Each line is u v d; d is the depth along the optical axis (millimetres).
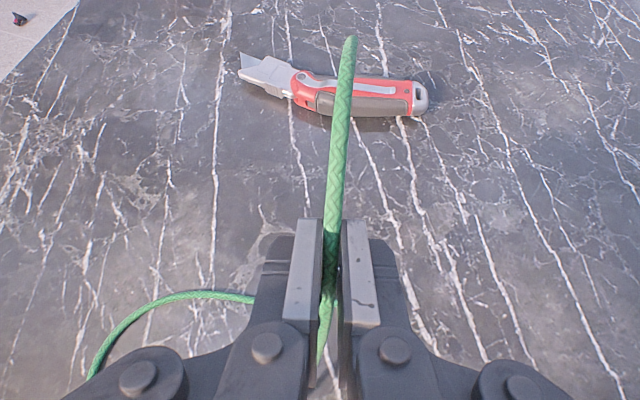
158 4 341
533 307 217
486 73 294
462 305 219
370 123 277
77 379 208
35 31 334
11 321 223
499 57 301
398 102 261
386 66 300
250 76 282
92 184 262
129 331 219
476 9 325
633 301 217
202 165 266
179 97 293
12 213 254
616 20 314
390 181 256
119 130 281
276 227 244
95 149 275
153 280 231
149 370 50
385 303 72
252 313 68
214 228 245
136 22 332
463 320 215
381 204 248
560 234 236
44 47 322
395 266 82
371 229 241
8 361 214
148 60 311
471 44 308
